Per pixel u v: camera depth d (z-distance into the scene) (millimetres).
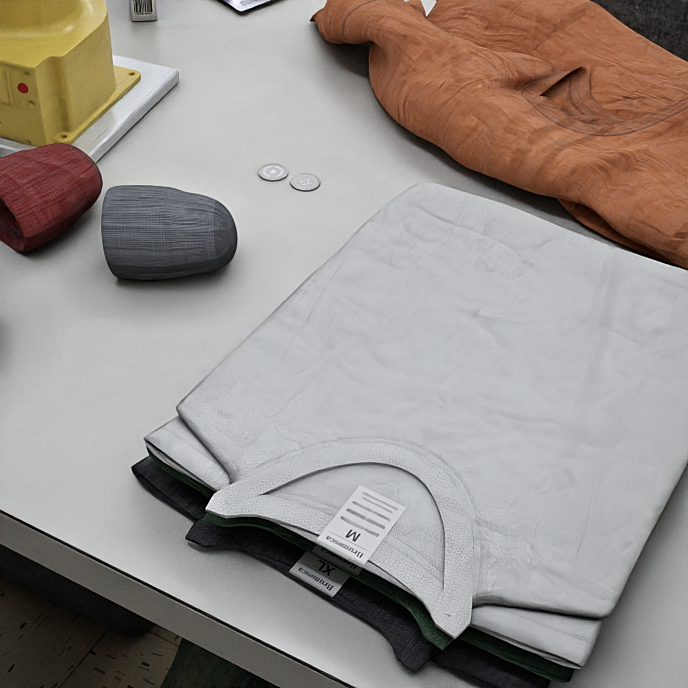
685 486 730
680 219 866
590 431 693
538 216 939
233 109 1045
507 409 709
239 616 648
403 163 989
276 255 890
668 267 811
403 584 616
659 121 955
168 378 786
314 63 1111
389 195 954
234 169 974
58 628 1645
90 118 991
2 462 726
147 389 778
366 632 643
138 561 673
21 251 875
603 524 641
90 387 778
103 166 971
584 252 826
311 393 715
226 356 731
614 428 694
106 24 983
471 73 978
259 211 931
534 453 681
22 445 737
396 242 822
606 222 921
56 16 951
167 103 1049
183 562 674
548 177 914
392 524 643
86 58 962
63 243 892
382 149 1004
